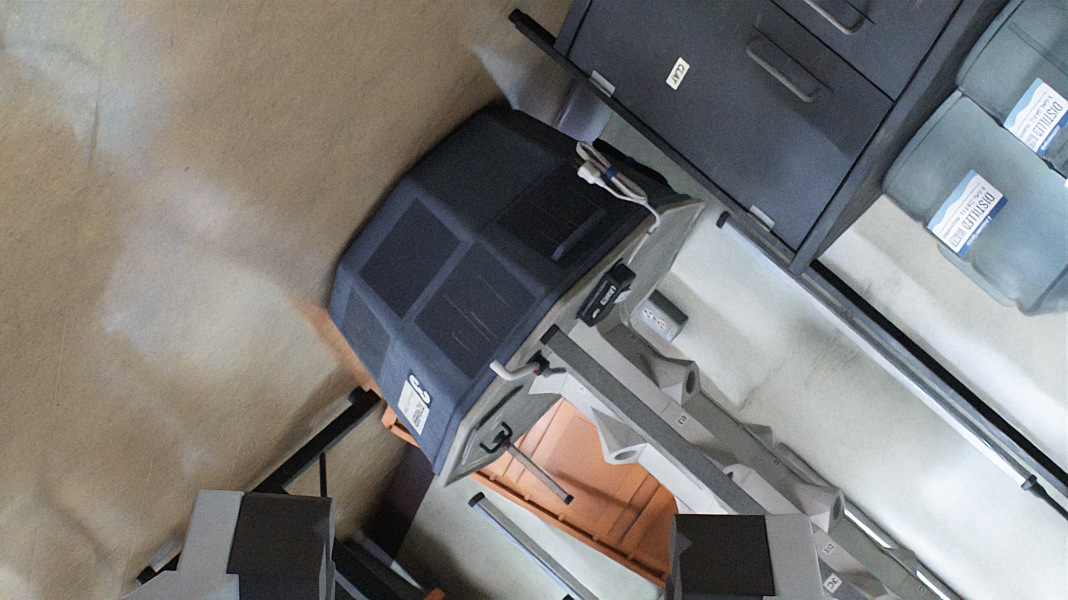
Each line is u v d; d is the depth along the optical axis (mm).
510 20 3750
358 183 3737
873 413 4444
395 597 4560
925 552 4601
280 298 3851
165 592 204
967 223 3450
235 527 215
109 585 4305
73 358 3199
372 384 4924
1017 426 4174
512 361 3771
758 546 216
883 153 3325
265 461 4625
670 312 4662
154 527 4269
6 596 3779
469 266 3830
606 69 3662
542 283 3769
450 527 5937
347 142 3527
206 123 2964
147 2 2533
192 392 3823
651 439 3984
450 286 3847
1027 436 4171
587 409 4065
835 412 4525
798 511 3926
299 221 3621
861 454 4550
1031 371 4058
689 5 3434
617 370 4007
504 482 5199
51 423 3325
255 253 3552
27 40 2351
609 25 3590
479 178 3907
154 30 2607
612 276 3840
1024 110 3231
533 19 3745
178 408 3823
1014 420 4169
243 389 4080
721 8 3390
